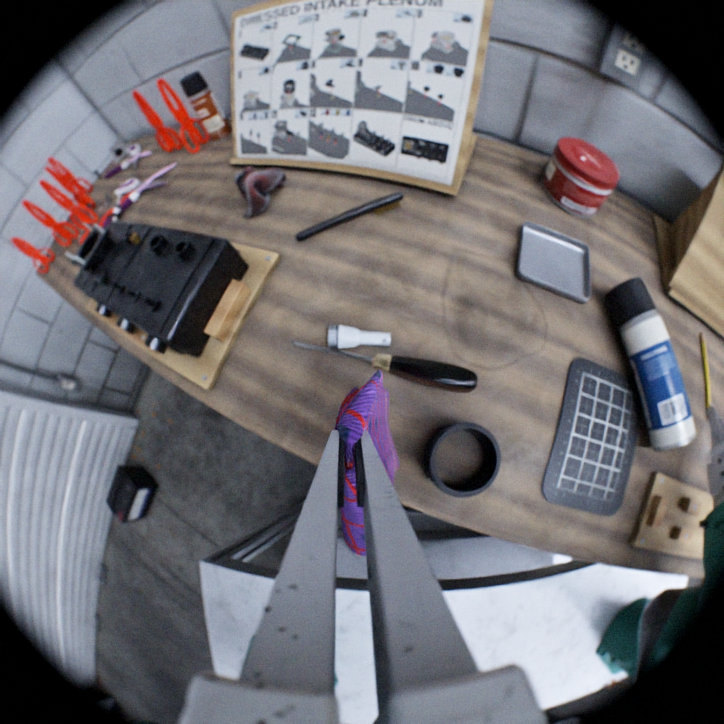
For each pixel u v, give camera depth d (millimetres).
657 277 301
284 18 245
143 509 1166
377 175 398
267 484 1170
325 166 418
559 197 342
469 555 769
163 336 295
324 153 412
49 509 814
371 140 370
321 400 332
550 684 256
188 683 867
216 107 454
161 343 310
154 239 332
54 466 853
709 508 182
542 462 275
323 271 378
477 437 295
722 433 166
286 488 1155
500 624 333
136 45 319
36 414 748
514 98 325
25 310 650
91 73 378
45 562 739
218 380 359
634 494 237
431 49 237
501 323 324
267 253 387
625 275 312
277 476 1174
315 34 261
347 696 320
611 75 167
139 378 1369
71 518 946
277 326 366
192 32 311
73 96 431
